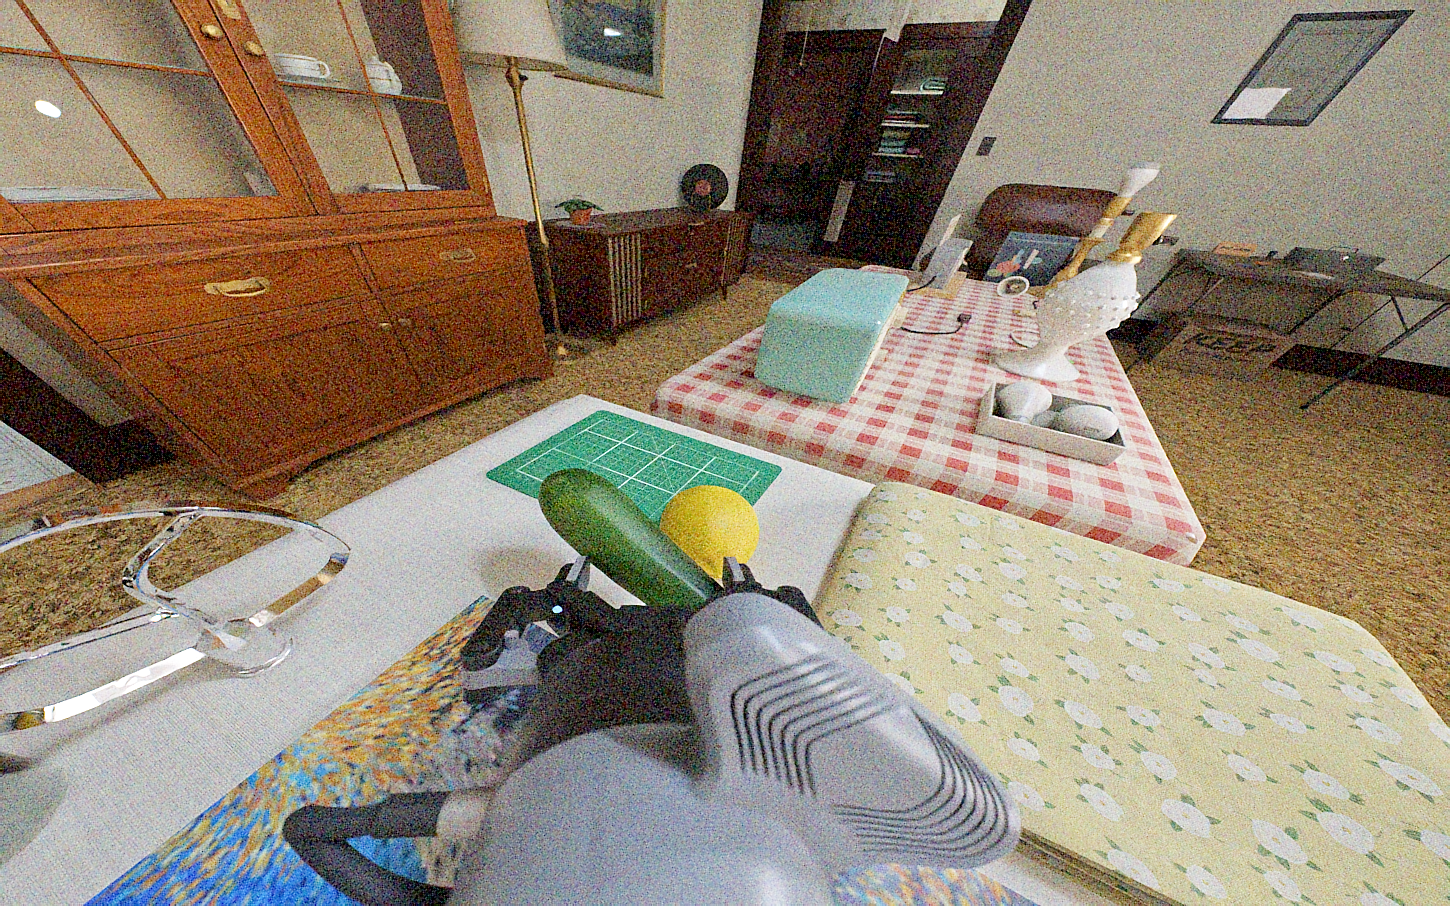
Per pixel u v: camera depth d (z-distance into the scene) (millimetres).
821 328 518
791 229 6593
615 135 2233
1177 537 427
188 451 1181
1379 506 1551
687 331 2651
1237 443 1876
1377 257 2041
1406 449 1923
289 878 196
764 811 88
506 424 1664
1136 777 232
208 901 189
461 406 1762
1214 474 1669
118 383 950
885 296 571
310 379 1209
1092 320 649
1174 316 2569
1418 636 1099
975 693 261
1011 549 360
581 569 242
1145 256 2652
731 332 2666
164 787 222
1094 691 268
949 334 898
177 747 236
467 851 207
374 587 325
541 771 97
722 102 2810
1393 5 1829
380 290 1261
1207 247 2512
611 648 137
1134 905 204
